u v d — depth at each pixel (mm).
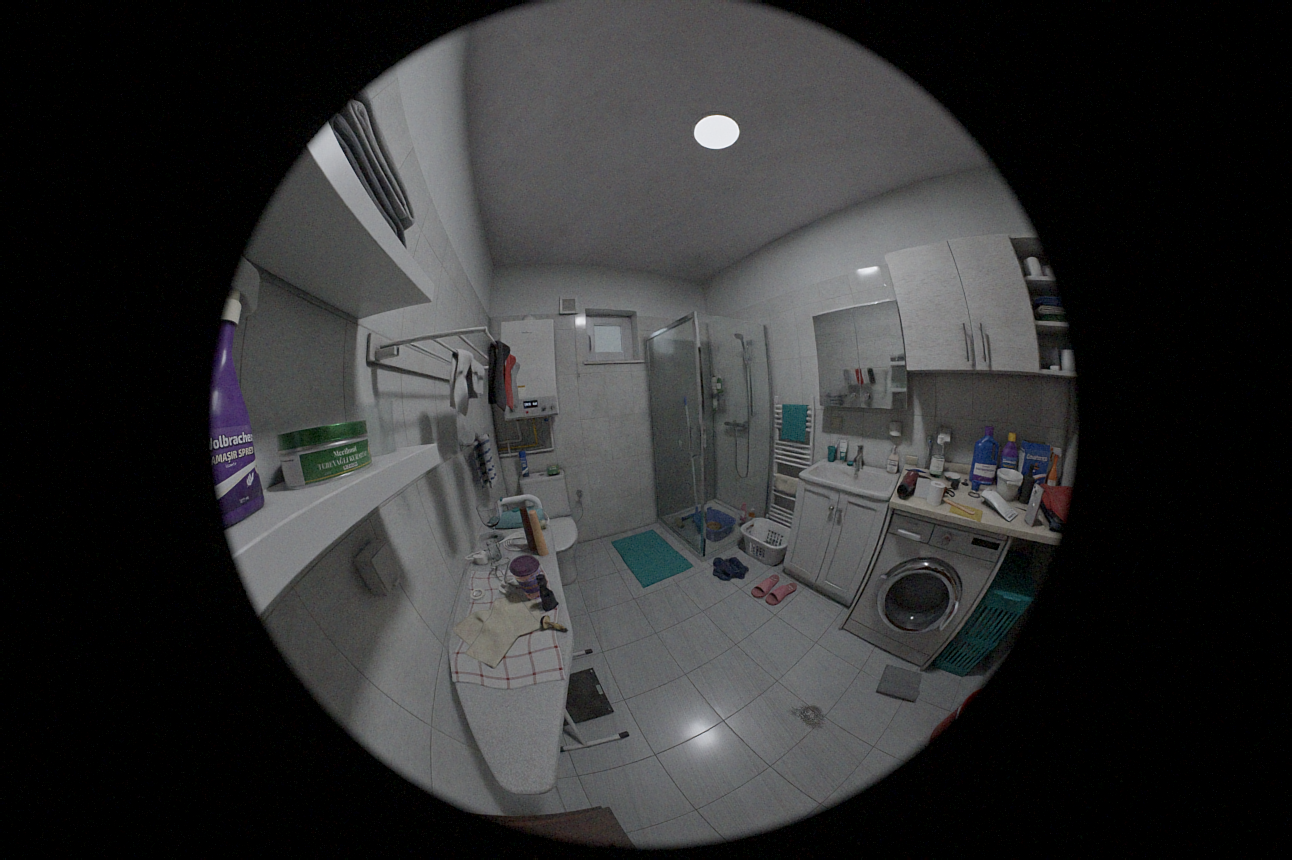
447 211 501
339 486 96
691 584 1426
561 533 1474
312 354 119
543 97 289
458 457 839
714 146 623
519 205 951
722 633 957
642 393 2212
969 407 460
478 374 730
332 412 178
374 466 171
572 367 1926
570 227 1298
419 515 438
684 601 1269
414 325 483
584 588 1433
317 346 128
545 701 200
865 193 613
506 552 682
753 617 1023
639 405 2208
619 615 1180
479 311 1270
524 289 1684
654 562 1717
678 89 315
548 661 296
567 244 1505
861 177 509
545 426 1865
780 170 710
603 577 1562
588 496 2056
